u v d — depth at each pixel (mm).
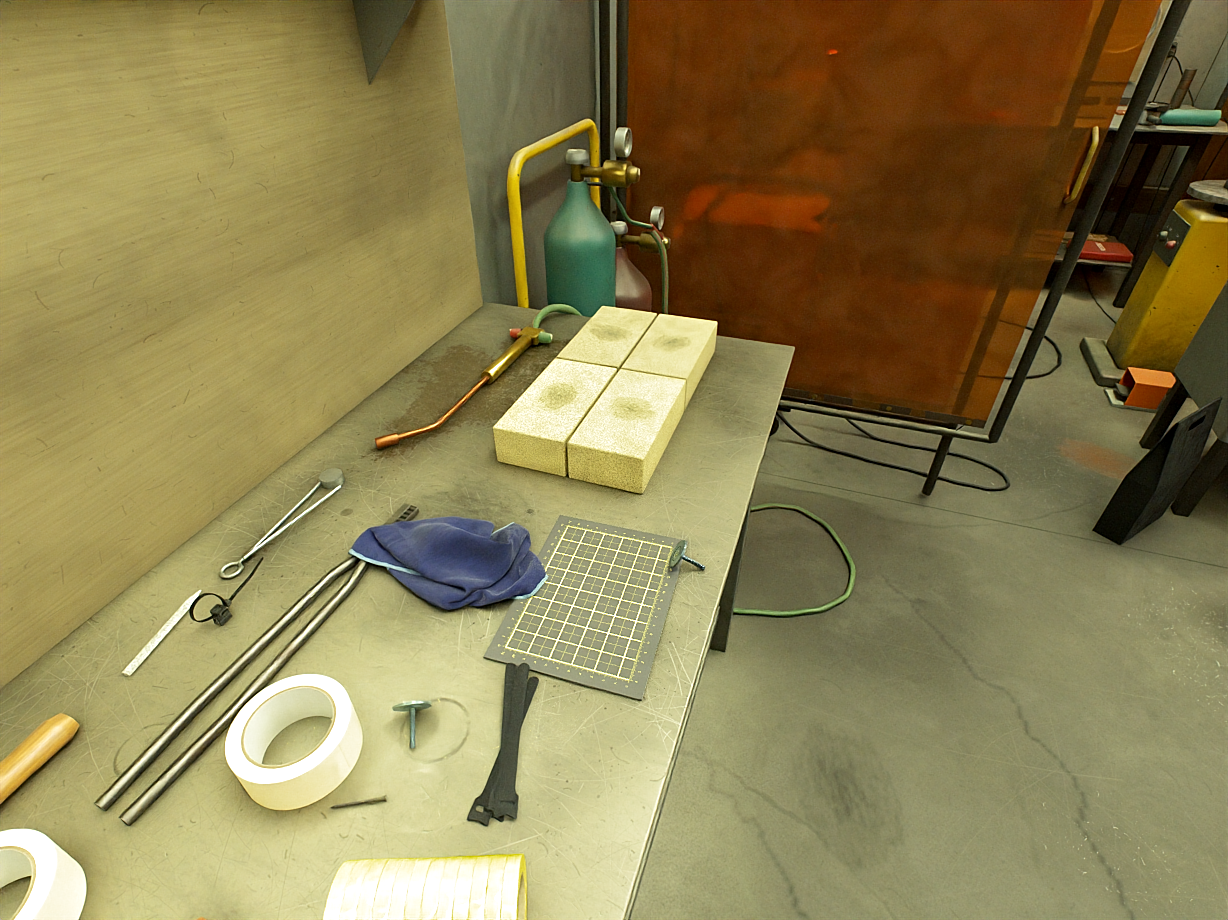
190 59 733
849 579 1932
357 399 1120
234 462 904
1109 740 1526
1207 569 1946
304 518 890
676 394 1007
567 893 519
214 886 529
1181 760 1484
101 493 739
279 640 726
